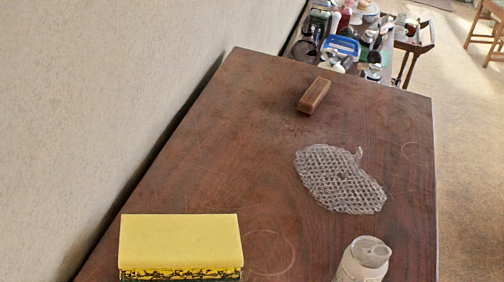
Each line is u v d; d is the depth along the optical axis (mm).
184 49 830
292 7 2086
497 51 4346
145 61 677
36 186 479
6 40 371
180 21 770
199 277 594
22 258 483
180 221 620
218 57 1076
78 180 571
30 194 471
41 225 508
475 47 4774
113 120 626
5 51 374
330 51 2103
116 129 644
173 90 835
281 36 1994
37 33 411
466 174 3089
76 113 524
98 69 546
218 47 1051
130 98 662
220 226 622
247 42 1344
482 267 2469
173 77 815
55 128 488
